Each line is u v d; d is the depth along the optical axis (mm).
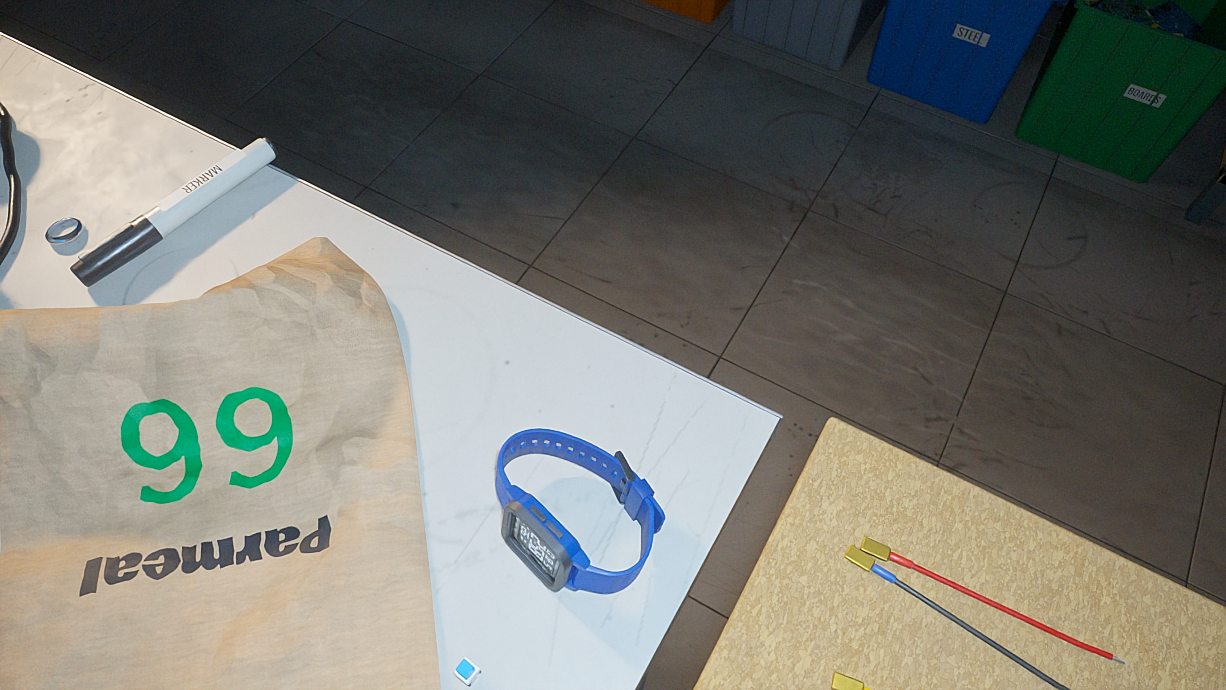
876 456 397
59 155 521
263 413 403
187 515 387
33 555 377
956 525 378
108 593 365
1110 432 1358
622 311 1488
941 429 1360
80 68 1852
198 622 361
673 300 1502
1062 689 336
